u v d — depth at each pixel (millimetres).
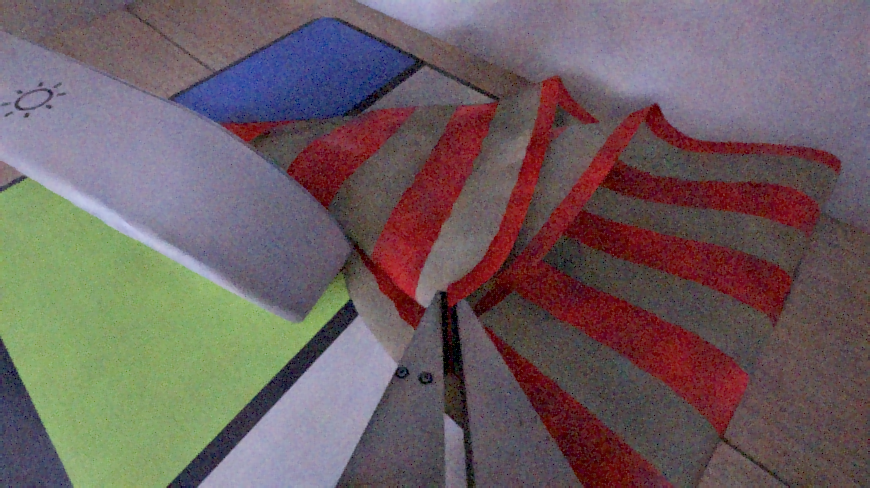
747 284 102
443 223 122
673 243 122
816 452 109
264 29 246
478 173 137
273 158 114
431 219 121
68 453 110
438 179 136
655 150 162
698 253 114
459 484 104
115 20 255
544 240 122
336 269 108
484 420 66
